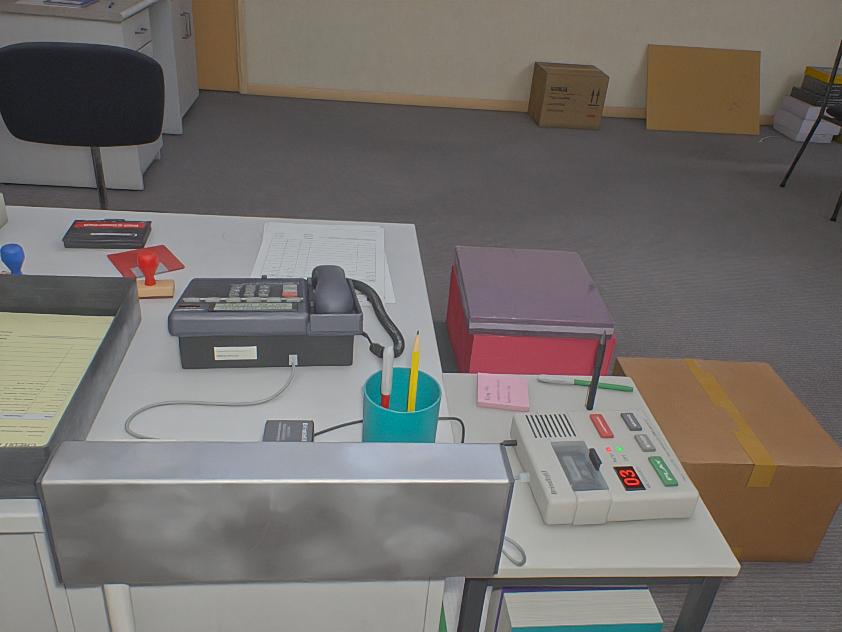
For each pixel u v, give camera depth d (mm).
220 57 4887
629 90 5224
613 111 5276
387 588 814
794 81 5301
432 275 2815
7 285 958
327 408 865
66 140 1832
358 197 3477
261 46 4863
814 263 3222
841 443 2094
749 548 1649
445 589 1278
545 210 3531
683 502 872
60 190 3240
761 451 1563
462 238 3152
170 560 655
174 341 964
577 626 929
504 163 4129
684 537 869
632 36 5040
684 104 5086
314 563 674
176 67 3902
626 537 861
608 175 4090
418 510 652
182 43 4121
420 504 648
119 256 1155
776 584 1624
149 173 3519
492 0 4844
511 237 3206
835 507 1600
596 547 844
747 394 1750
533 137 4651
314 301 905
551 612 941
